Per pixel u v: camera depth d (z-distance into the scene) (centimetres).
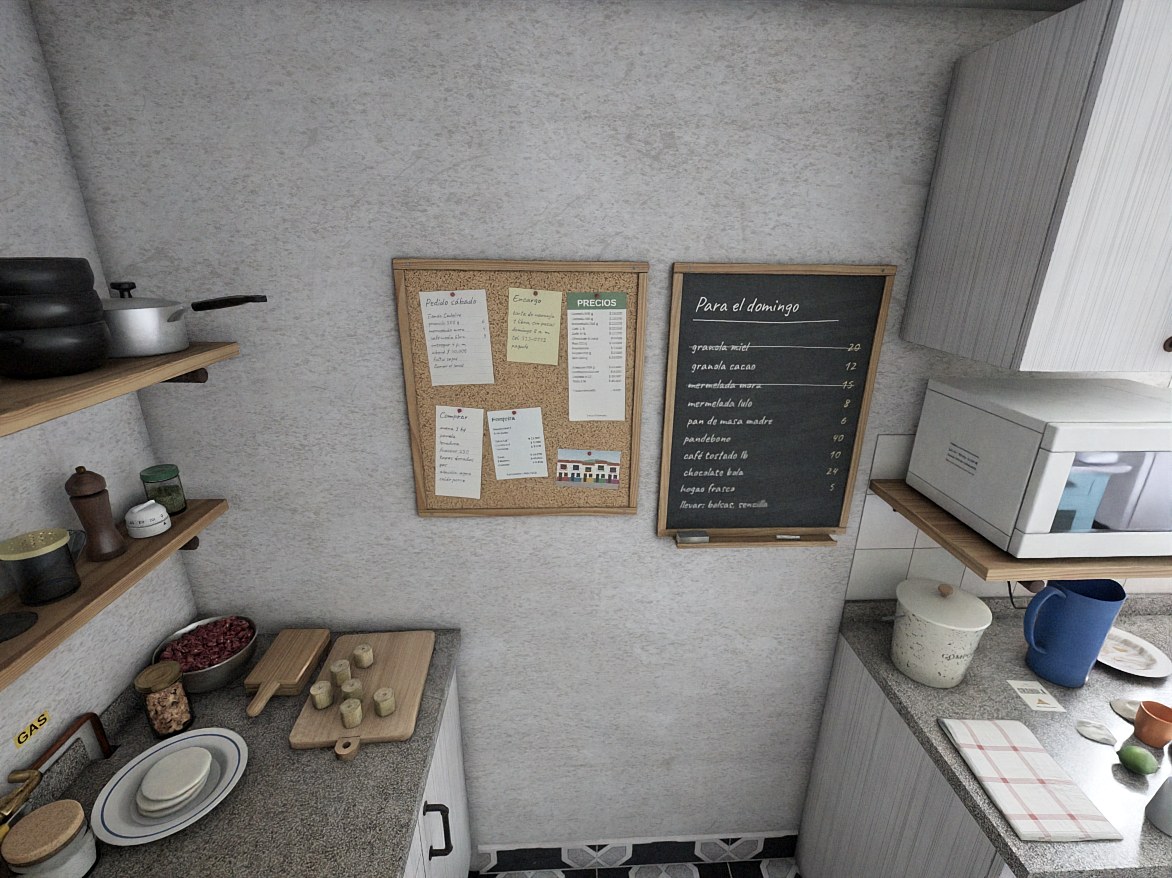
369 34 95.0
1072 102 78.2
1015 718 114.0
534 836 164.7
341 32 94.6
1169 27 72.5
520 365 114.9
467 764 153.4
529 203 105.5
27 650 74.9
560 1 94.9
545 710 148.4
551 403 118.0
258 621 133.8
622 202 106.4
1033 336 85.9
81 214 100.6
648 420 121.9
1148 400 101.9
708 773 159.9
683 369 117.1
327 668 121.8
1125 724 113.0
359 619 135.3
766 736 156.2
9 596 86.0
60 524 96.1
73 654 98.6
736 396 119.9
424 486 122.6
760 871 169.5
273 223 104.2
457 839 143.0
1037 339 86.1
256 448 119.0
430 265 106.7
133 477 112.5
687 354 116.1
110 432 106.9
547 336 113.0
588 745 153.6
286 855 86.5
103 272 105.4
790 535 130.4
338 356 113.3
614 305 111.7
